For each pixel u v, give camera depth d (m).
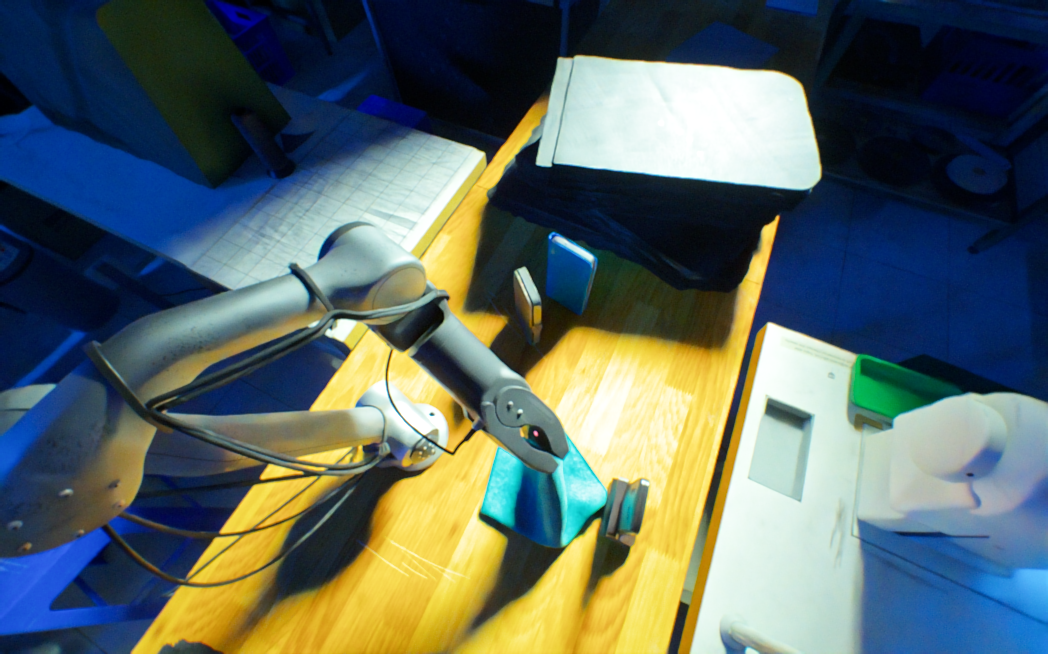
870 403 0.661
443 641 0.531
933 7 1.170
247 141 0.856
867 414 0.657
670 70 0.752
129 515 0.280
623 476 0.620
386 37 1.744
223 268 0.814
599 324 0.741
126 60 0.695
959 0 1.150
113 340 0.217
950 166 1.637
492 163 0.939
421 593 0.556
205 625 0.544
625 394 0.679
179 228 0.866
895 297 1.624
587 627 0.535
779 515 0.591
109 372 0.209
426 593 0.555
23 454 0.193
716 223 0.713
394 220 0.863
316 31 2.538
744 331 0.729
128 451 0.224
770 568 0.561
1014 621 0.529
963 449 0.415
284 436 0.356
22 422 0.199
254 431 0.331
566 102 0.716
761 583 0.554
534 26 1.429
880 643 0.521
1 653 1.148
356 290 0.299
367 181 0.918
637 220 0.732
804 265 1.703
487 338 0.732
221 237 0.851
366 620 0.543
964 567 0.556
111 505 0.233
